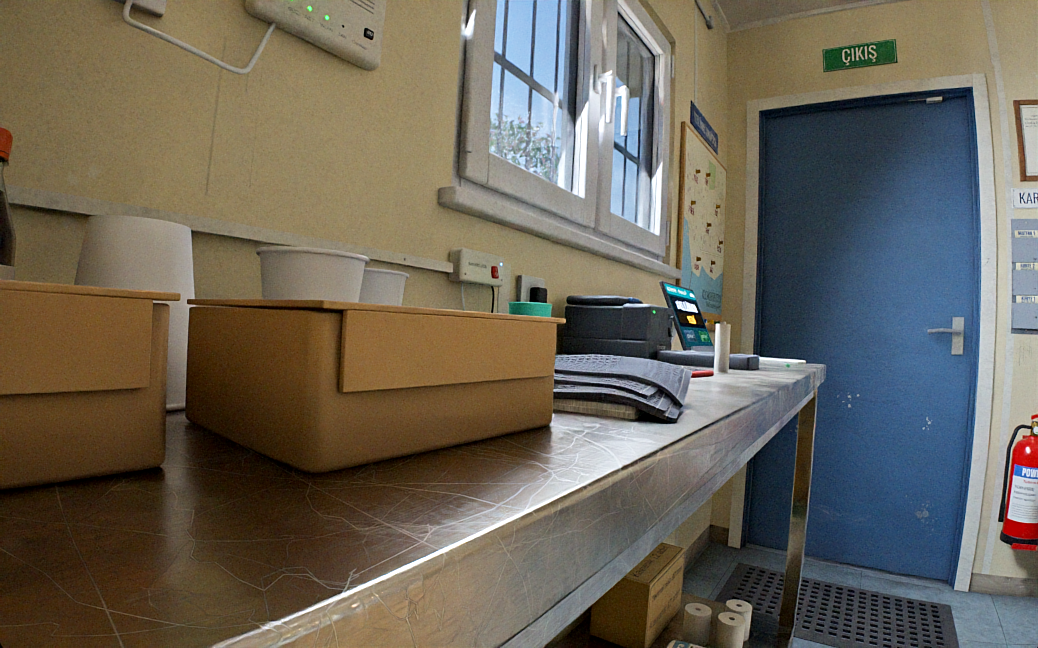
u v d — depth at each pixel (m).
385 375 0.206
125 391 0.168
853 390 2.110
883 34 2.013
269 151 0.598
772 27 2.279
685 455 0.292
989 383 1.777
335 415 0.193
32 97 0.397
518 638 0.199
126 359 0.165
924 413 1.953
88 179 0.445
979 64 1.804
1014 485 1.611
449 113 0.850
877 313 2.070
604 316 1.052
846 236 2.147
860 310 2.108
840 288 2.155
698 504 0.405
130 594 0.095
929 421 1.941
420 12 0.786
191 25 0.511
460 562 0.133
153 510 0.140
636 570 1.212
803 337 2.233
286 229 0.622
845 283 2.144
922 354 1.968
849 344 2.127
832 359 2.163
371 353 0.200
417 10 0.780
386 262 0.745
